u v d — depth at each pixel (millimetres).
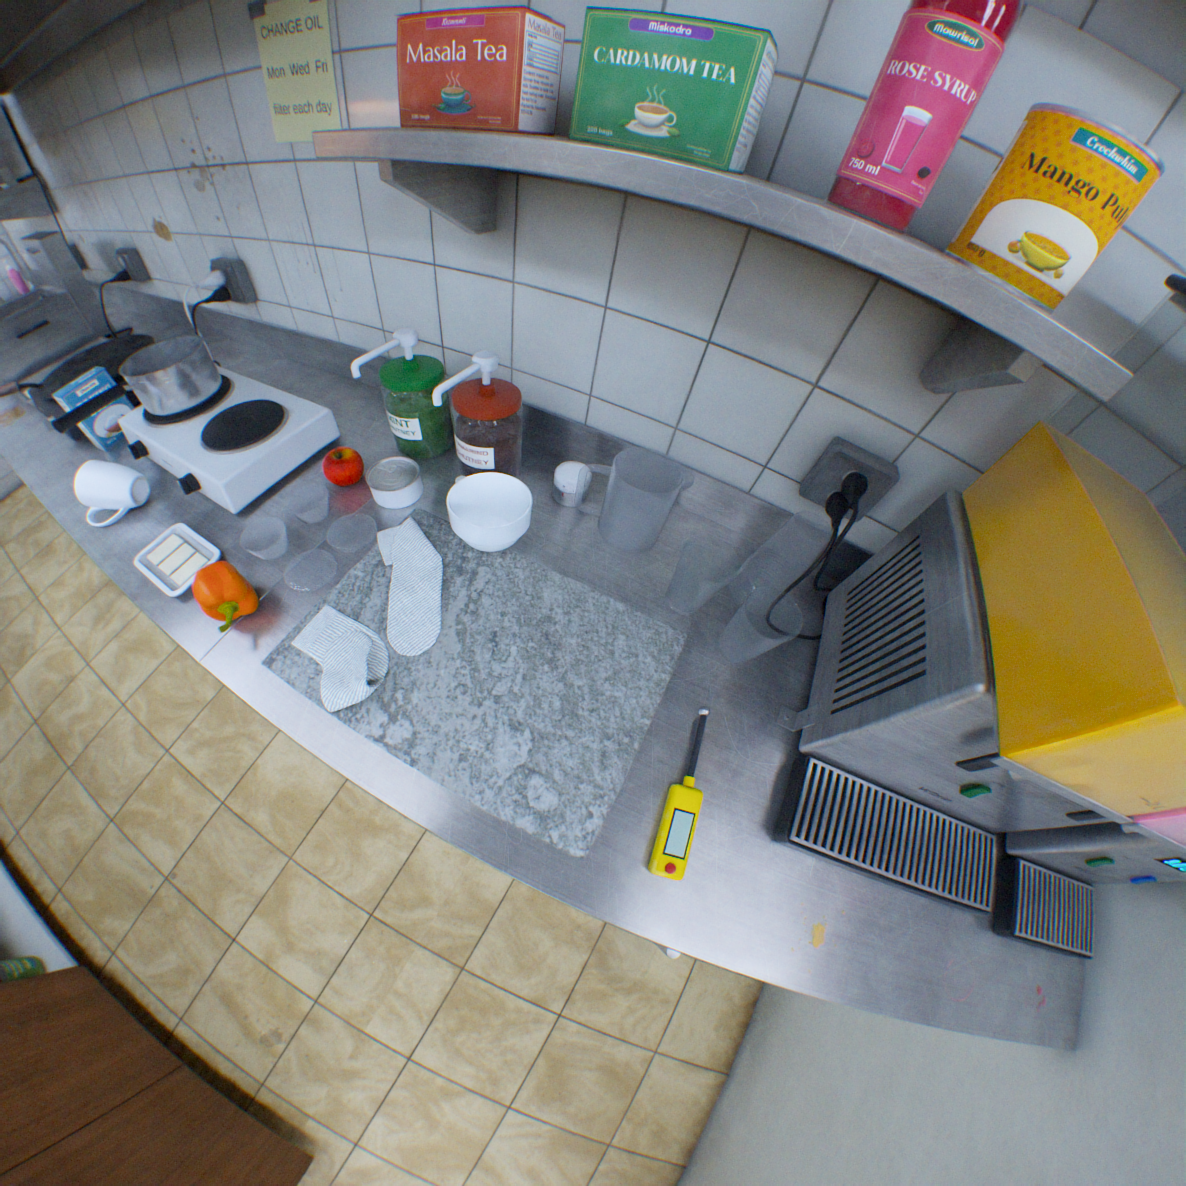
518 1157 628
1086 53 118
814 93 239
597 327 533
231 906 868
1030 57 142
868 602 498
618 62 197
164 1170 295
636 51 187
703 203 213
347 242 554
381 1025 783
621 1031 858
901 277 196
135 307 956
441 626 533
